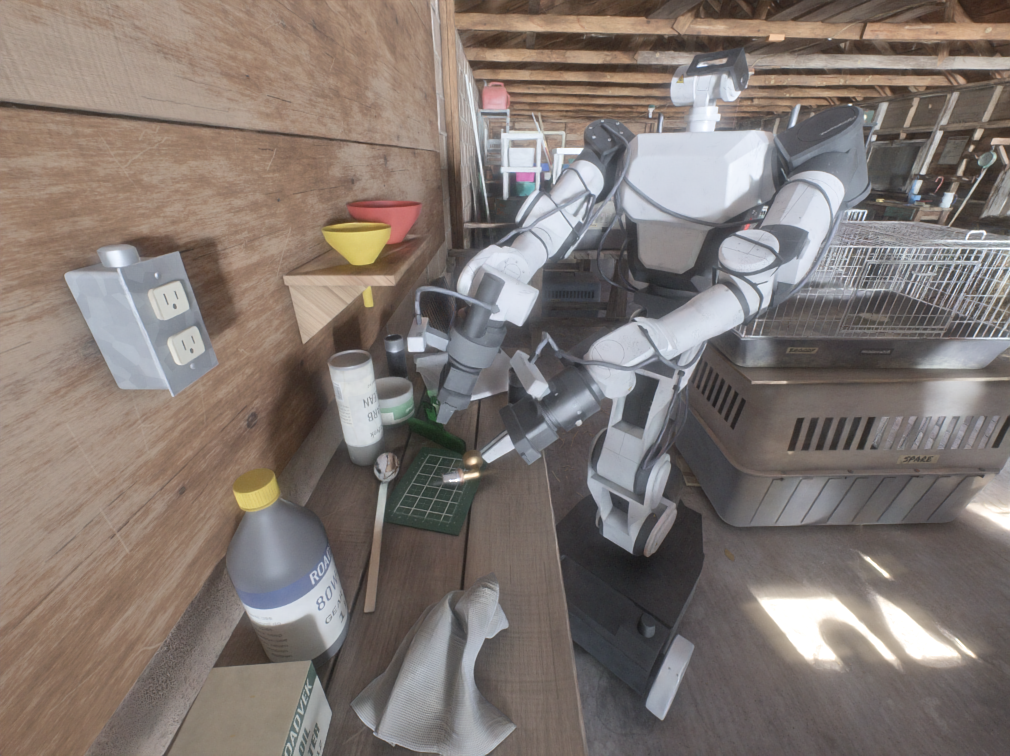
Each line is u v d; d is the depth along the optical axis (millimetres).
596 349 626
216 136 478
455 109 2738
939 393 1362
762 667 1196
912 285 4299
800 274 624
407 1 1438
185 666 501
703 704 1113
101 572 340
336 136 824
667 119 11228
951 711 1098
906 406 1375
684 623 1310
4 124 273
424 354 1117
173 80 414
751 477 1479
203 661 531
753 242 595
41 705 294
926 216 5958
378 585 523
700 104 756
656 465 999
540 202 785
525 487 681
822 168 637
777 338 1293
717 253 802
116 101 353
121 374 345
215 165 476
